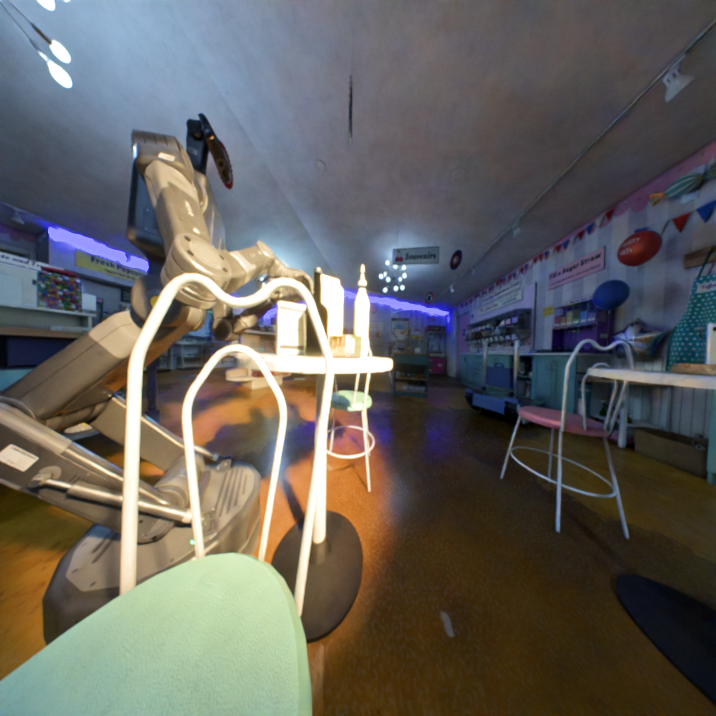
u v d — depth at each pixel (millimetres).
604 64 1267
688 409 1561
